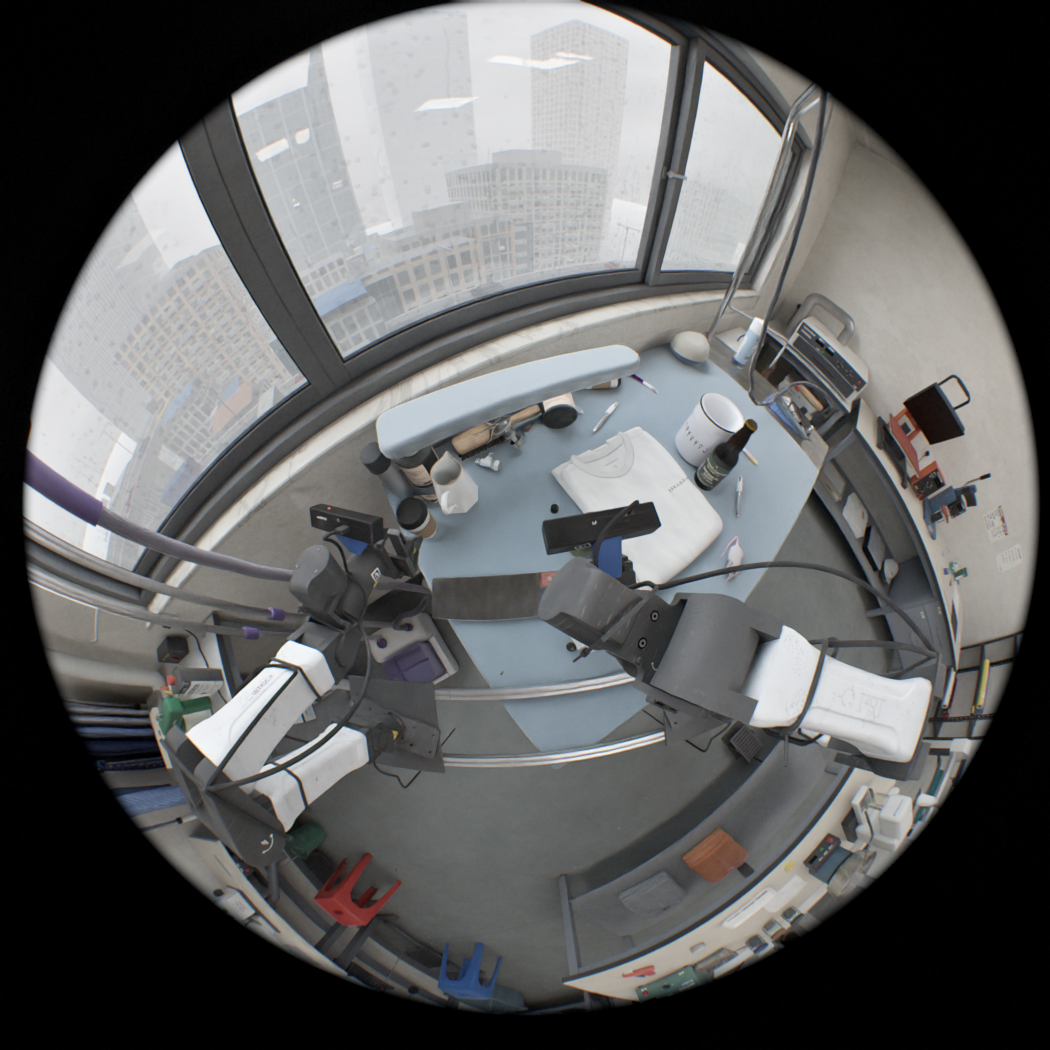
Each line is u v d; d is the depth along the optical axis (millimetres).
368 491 683
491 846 746
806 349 1054
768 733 206
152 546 128
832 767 509
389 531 367
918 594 651
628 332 780
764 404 705
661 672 140
